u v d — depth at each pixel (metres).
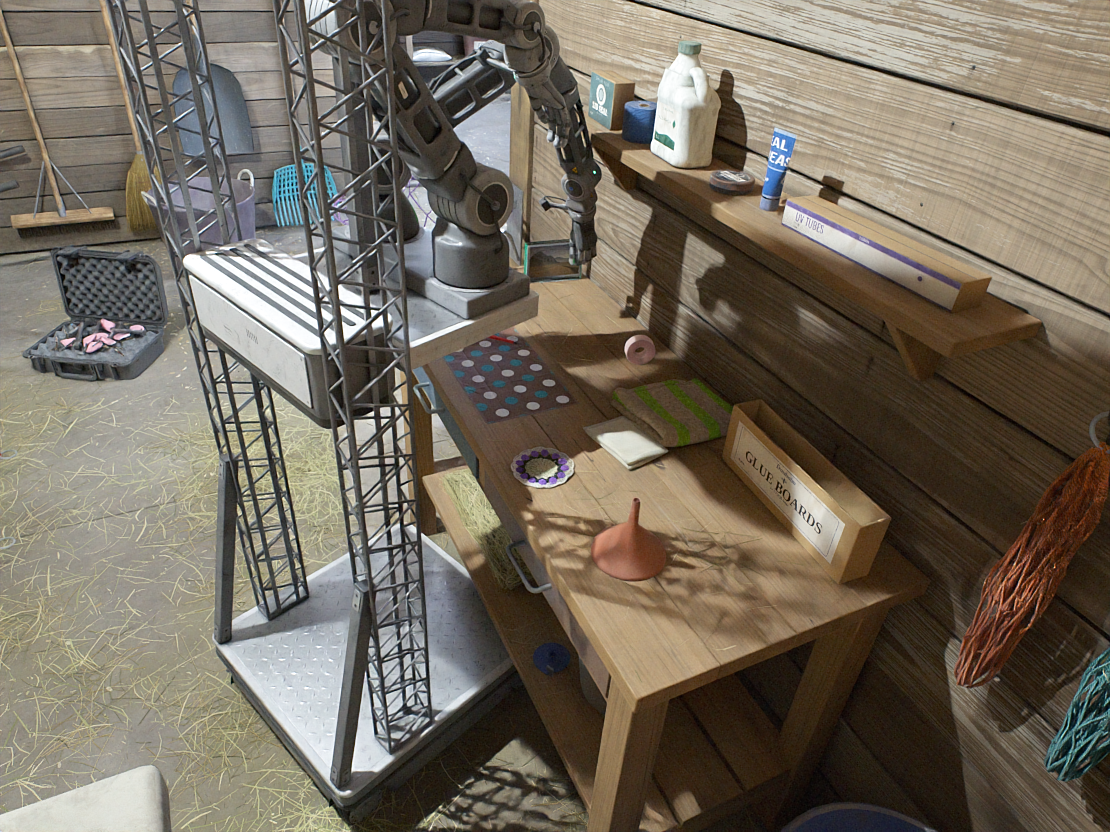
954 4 1.038
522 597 1.968
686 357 1.813
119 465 2.695
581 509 1.367
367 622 1.424
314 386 1.181
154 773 1.013
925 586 1.275
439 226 1.353
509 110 7.208
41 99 3.710
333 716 1.742
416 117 1.152
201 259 1.362
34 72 3.642
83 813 0.960
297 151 0.957
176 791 1.764
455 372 1.720
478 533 2.069
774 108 1.384
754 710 1.733
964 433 1.162
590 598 1.197
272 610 1.961
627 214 1.924
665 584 1.230
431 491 2.288
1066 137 0.942
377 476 2.725
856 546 1.205
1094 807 1.093
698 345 1.757
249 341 1.283
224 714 1.930
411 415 1.246
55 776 1.776
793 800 1.712
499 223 1.341
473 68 1.442
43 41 3.595
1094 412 0.979
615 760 1.258
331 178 4.416
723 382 1.698
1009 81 0.992
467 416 1.583
